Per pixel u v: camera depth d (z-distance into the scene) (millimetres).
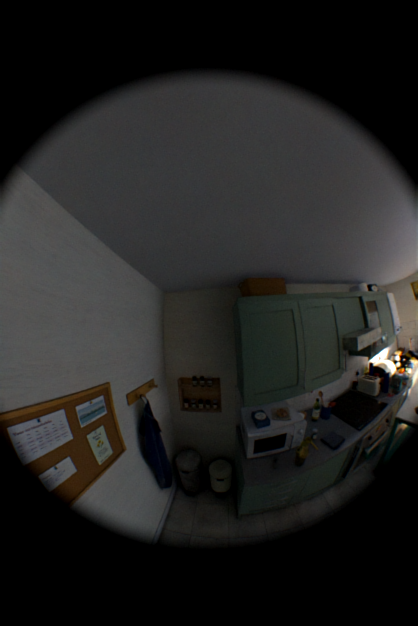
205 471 617
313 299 703
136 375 602
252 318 737
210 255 649
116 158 107
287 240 489
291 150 101
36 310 132
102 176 137
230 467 523
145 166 161
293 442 382
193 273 848
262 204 314
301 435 370
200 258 673
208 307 1108
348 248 406
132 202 266
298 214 320
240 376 754
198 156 160
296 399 780
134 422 439
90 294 361
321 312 678
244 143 117
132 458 277
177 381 898
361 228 232
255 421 565
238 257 673
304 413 630
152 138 90
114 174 149
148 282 877
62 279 225
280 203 293
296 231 416
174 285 1029
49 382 129
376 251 300
